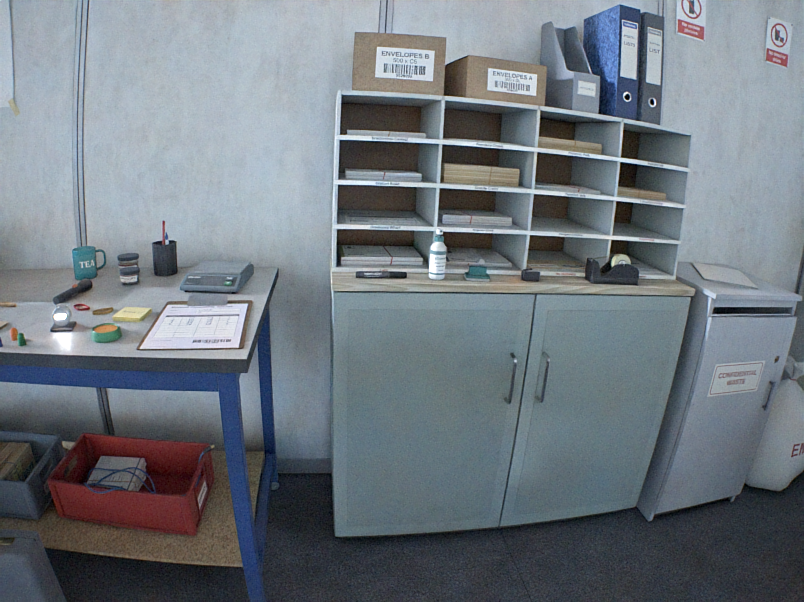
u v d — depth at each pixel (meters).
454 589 1.459
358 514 1.563
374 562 1.562
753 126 1.820
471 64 1.334
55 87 1.431
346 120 1.597
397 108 1.607
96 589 1.269
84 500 1.295
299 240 1.728
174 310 1.230
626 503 1.727
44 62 1.396
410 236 1.742
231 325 1.156
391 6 1.526
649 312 1.488
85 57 1.423
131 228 1.628
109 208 1.595
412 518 1.596
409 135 1.373
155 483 1.545
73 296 1.287
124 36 1.424
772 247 2.011
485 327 1.424
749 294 1.485
